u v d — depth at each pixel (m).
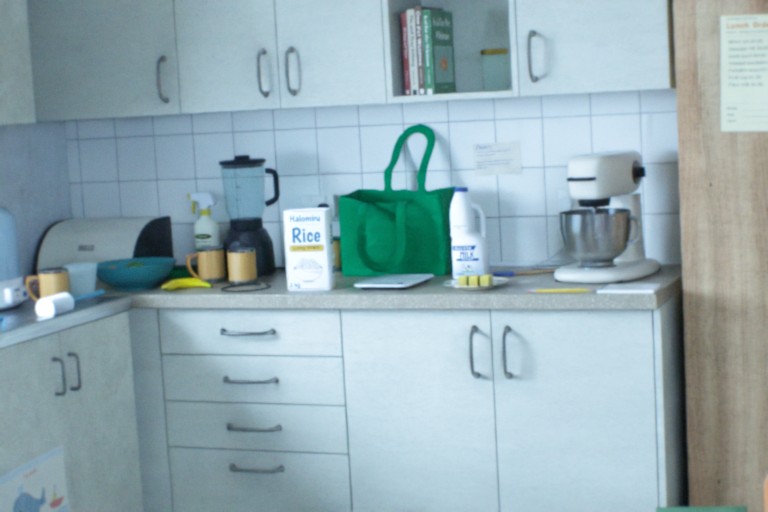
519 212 4.491
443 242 4.335
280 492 4.265
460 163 4.540
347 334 4.123
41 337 3.882
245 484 4.305
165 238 4.826
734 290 3.843
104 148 4.998
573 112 4.390
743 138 3.785
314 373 4.176
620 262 4.151
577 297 3.825
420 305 3.989
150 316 4.350
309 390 4.189
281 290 4.229
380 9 4.239
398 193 4.533
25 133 4.831
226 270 4.570
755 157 3.780
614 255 4.026
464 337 3.997
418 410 4.073
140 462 4.428
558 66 4.070
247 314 4.231
